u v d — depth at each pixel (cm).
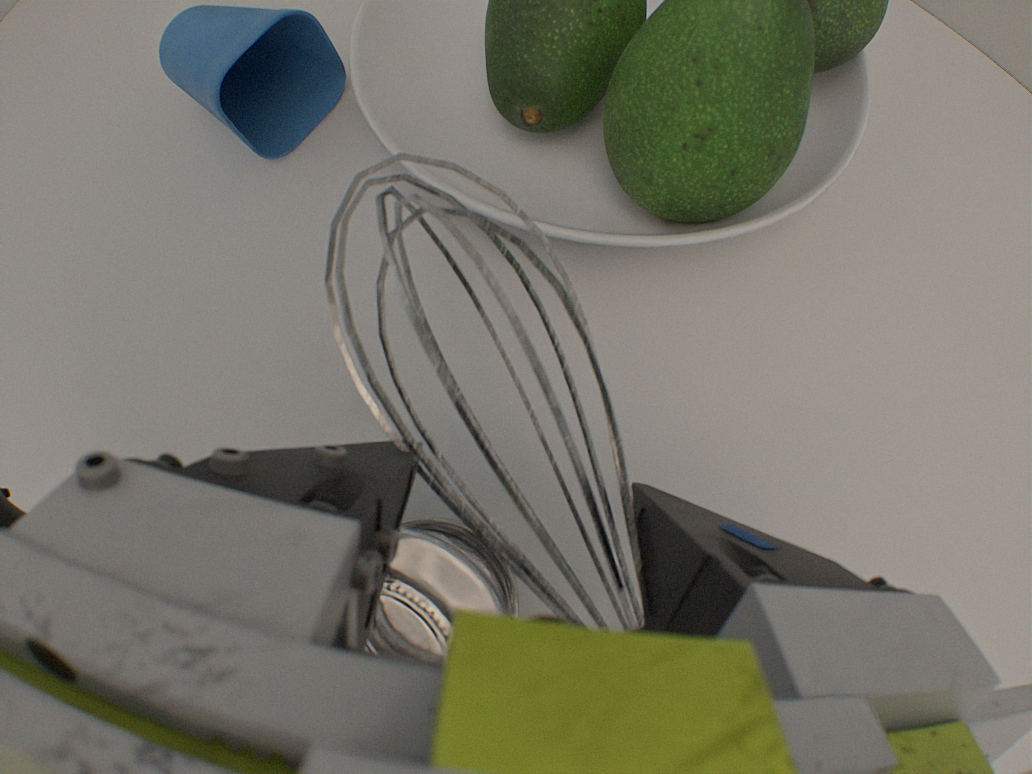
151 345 22.5
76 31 28.1
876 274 20.0
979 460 18.3
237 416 21.5
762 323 20.1
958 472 18.4
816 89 18.8
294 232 22.6
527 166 21.0
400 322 21.5
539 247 21.4
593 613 10.9
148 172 24.3
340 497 8.2
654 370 20.3
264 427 21.3
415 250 21.9
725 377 20.0
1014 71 20.4
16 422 22.9
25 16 30.2
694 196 15.3
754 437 19.5
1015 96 20.6
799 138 13.7
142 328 22.7
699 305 20.5
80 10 28.6
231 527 5.7
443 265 21.7
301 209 22.7
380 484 8.6
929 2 21.3
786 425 19.5
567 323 20.8
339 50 24.2
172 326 22.6
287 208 22.8
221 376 21.9
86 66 27.0
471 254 9.2
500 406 20.6
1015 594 17.1
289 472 8.1
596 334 20.7
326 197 22.7
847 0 12.8
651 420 20.0
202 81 18.3
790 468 19.2
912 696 5.0
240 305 22.3
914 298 19.6
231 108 23.7
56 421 22.6
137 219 23.8
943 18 21.4
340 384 21.3
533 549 19.7
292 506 6.3
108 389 22.5
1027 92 20.6
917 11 21.9
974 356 19.0
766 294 20.3
